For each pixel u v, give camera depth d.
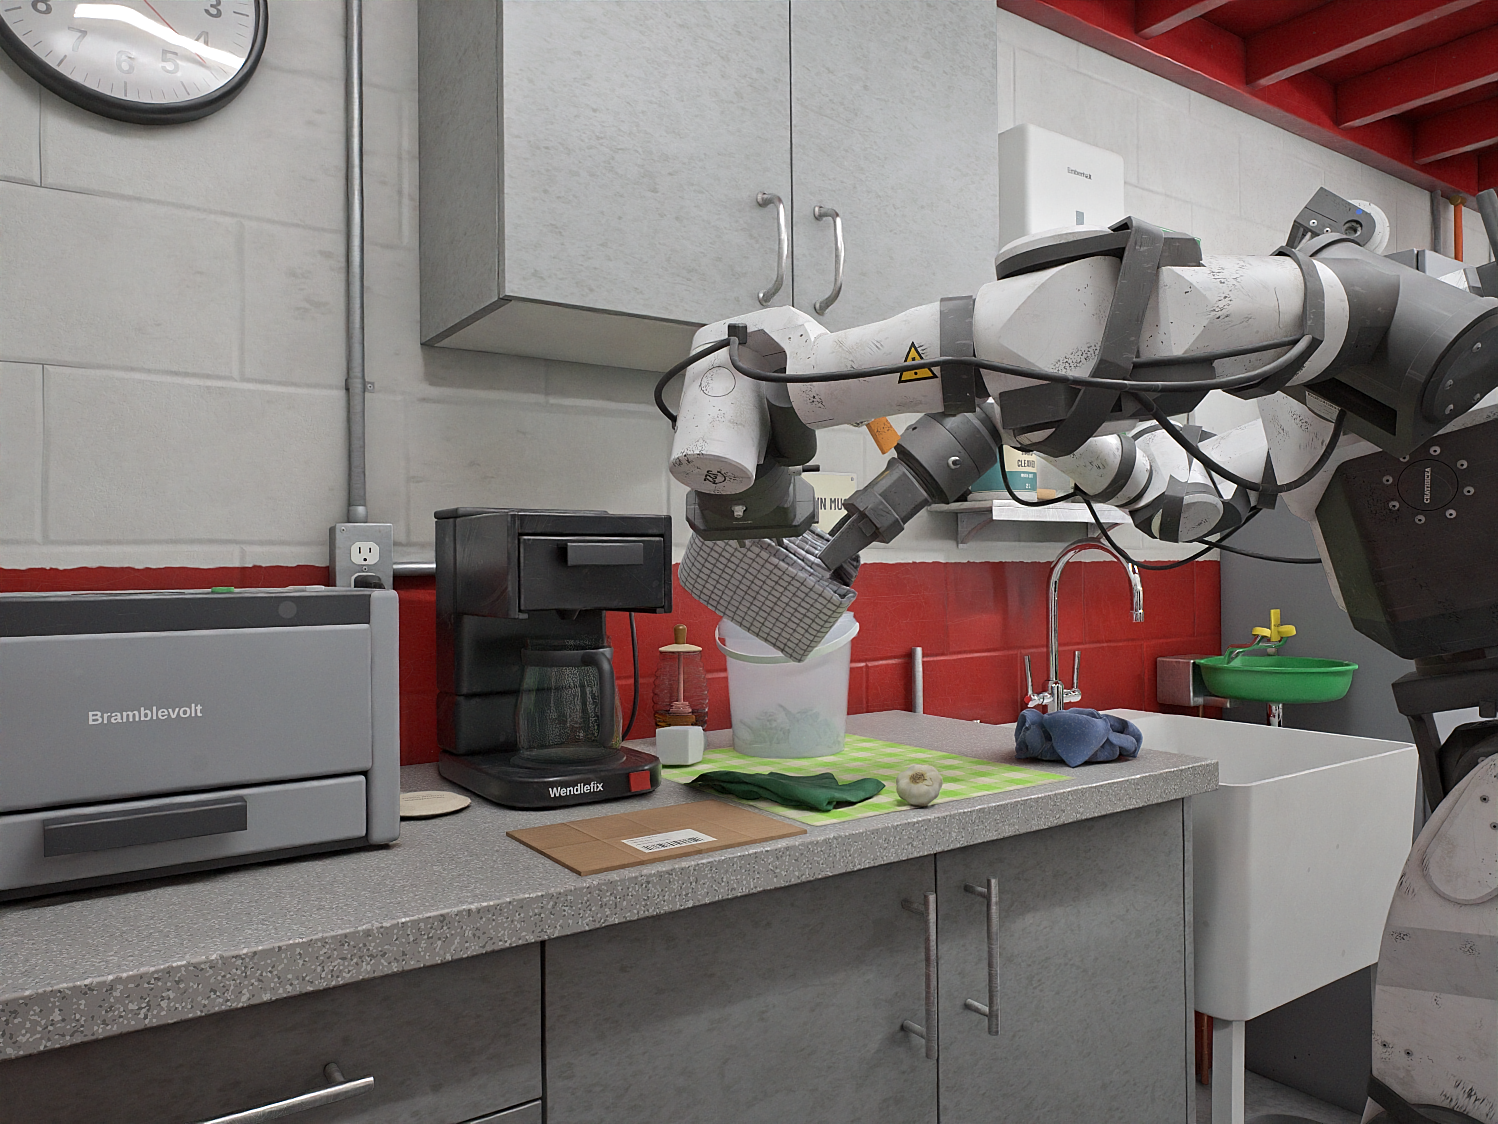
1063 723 1.354
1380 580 0.885
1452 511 0.845
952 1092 1.149
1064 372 0.649
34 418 1.165
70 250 1.186
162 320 1.237
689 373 0.799
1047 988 1.239
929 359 0.656
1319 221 0.948
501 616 1.117
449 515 1.253
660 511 1.616
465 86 1.257
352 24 1.340
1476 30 2.422
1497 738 0.869
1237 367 0.680
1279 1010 2.357
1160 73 2.341
